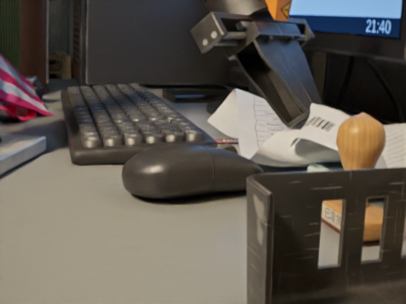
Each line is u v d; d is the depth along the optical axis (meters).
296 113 0.488
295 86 0.475
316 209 0.269
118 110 0.683
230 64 1.107
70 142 0.552
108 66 1.040
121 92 0.870
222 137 0.665
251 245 0.251
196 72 1.090
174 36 1.063
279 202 0.263
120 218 0.386
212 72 1.100
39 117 0.745
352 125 0.358
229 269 0.314
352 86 0.972
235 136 0.660
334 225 0.375
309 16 0.680
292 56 0.498
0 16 0.927
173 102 0.920
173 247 0.342
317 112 0.451
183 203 0.424
